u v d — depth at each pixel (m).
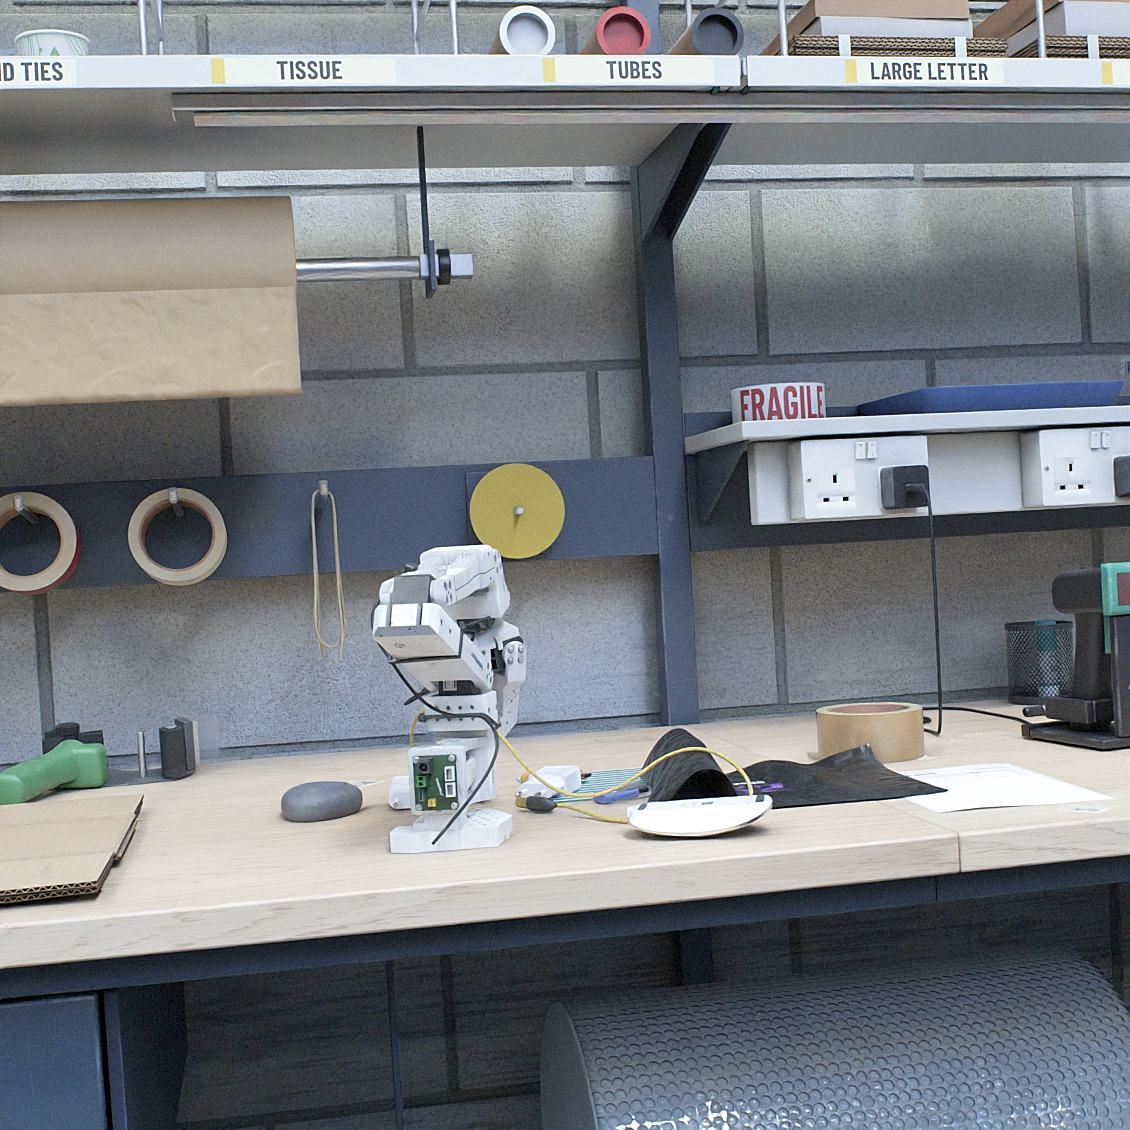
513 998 1.913
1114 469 1.732
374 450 1.876
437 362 1.891
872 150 1.842
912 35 1.606
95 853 1.168
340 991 1.873
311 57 1.430
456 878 1.074
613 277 1.930
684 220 1.946
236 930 1.035
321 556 1.795
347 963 1.094
